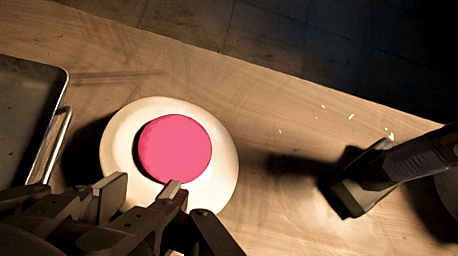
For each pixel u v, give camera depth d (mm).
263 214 325
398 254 347
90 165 299
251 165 342
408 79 1690
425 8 1973
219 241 119
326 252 327
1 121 290
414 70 1729
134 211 123
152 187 240
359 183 333
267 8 1616
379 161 321
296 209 336
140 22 1386
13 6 339
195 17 1474
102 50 347
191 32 1436
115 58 347
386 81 1641
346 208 334
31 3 346
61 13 351
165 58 364
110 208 173
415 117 431
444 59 1833
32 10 343
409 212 371
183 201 168
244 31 1519
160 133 247
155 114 263
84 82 328
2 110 294
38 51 328
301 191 343
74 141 303
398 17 1868
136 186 239
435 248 362
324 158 369
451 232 376
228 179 272
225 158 270
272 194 335
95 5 1360
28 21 337
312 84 405
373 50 1705
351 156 379
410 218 368
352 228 342
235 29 1509
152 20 1407
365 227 347
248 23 1544
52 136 300
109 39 354
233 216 316
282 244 318
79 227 116
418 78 1714
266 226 321
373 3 1856
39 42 332
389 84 1639
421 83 1705
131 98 335
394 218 363
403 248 351
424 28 1894
